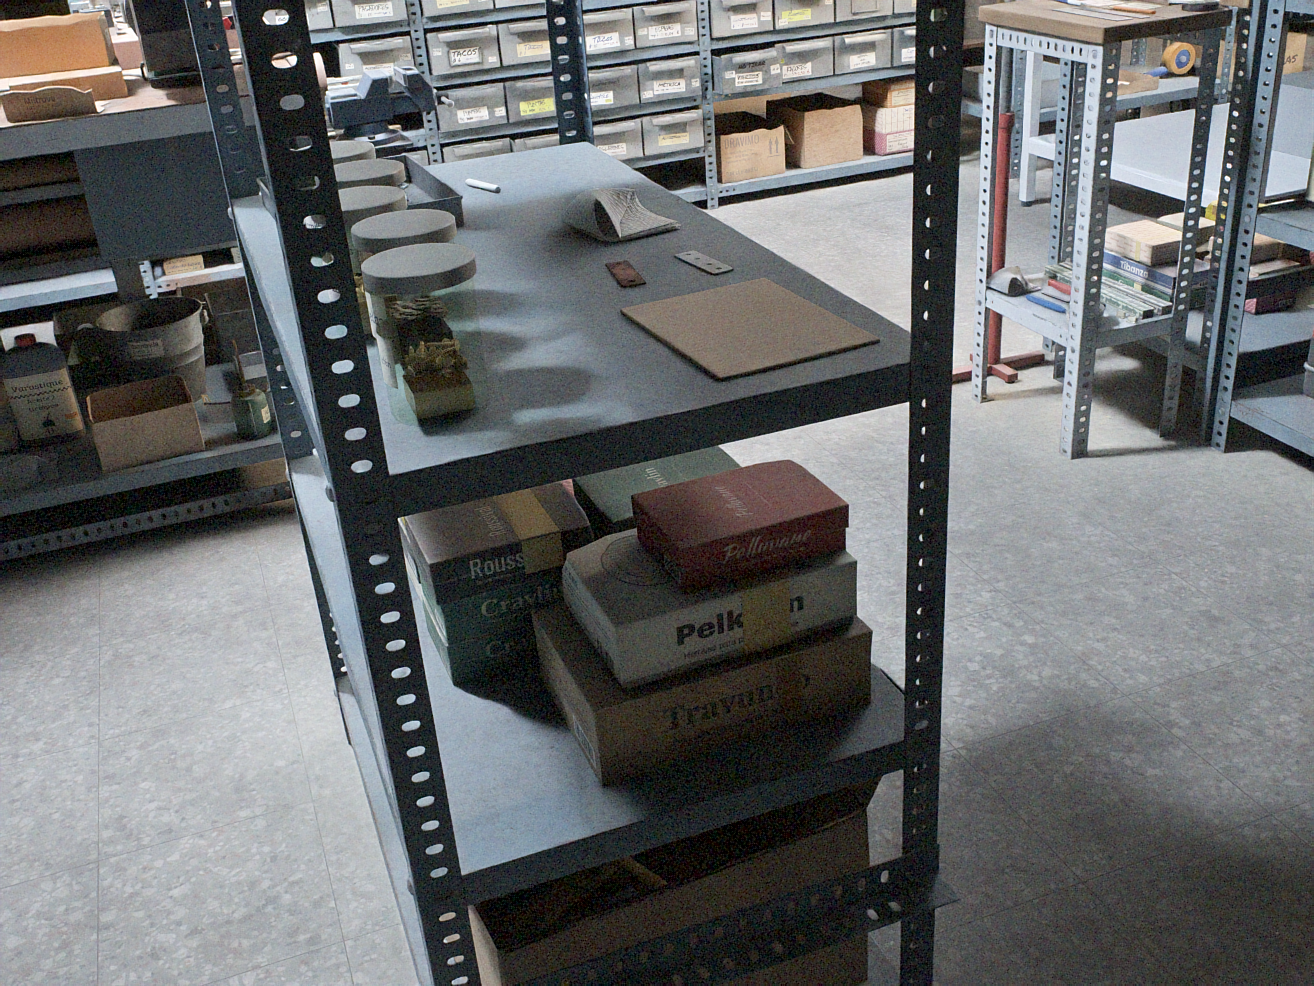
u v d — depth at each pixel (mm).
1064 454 2777
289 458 1890
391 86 2550
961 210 4450
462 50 4151
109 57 2556
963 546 2478
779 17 4469
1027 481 2690
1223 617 2210
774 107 4899
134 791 2007
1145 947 1601
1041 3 2666
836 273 3955
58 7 3969
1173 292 2996
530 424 1008
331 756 2049
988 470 2746
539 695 1339
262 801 1965
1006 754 1938
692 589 1194
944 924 1656
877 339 1104
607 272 1331
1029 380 3143
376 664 1002
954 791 1875
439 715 1321
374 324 1106
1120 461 2739
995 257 3061
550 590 1358
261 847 1875
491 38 4170
